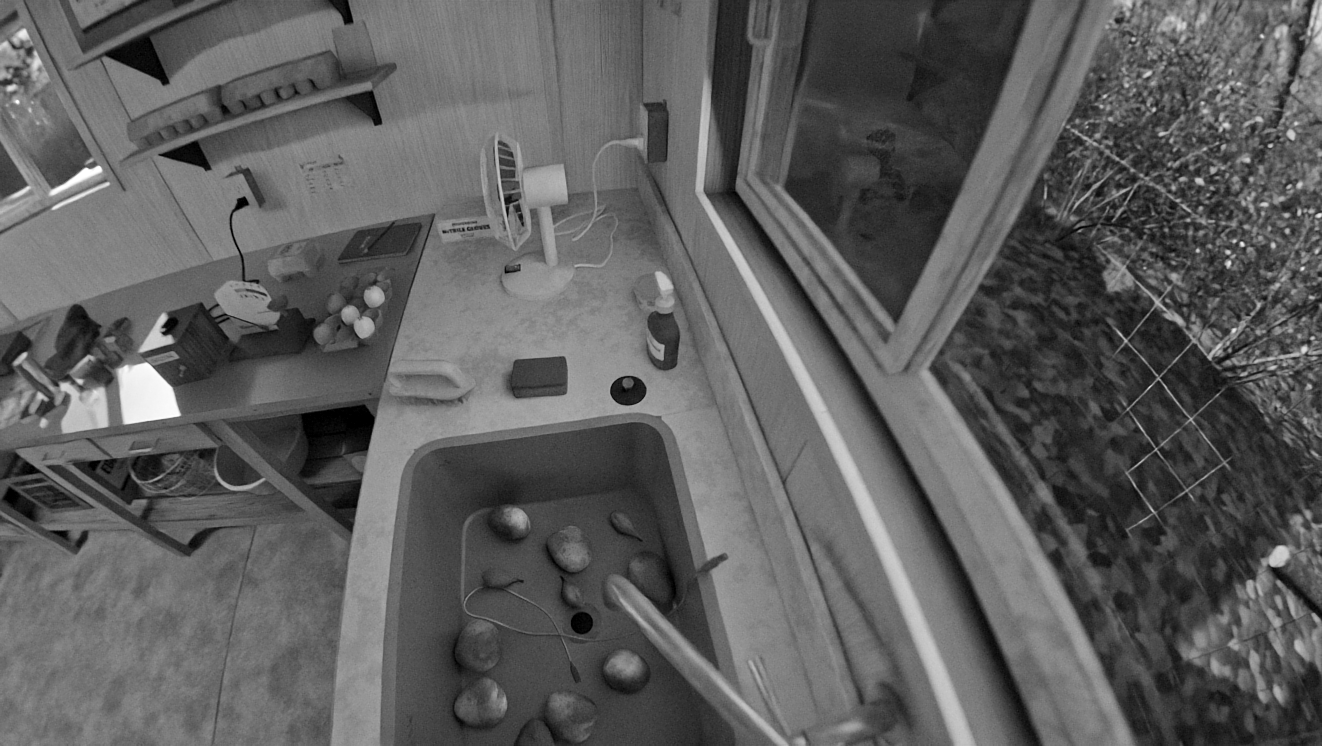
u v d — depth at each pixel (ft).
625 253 3.436
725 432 2.347
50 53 1.762
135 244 3.236
